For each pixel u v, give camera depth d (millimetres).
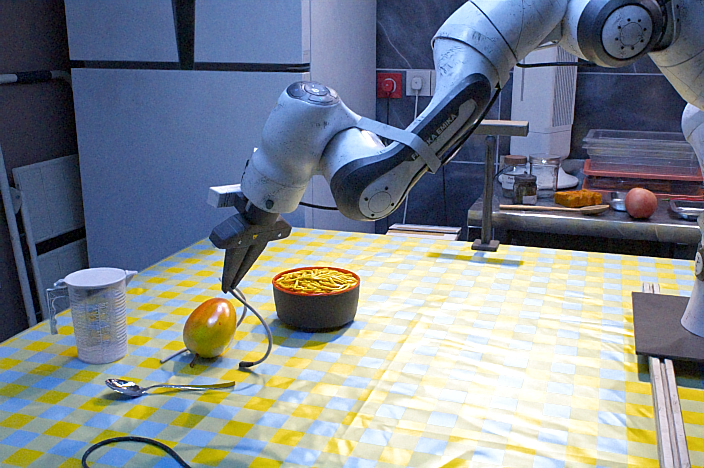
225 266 1161
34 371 1202
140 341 1316
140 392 1129
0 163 2249
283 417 1061
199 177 2202
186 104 2157
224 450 978
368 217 1038
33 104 2428
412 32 2596
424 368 1213
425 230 2207
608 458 960
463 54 1022
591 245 2582
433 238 2150
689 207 2083
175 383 1162
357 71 2447
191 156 2193
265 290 1571
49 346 1296
